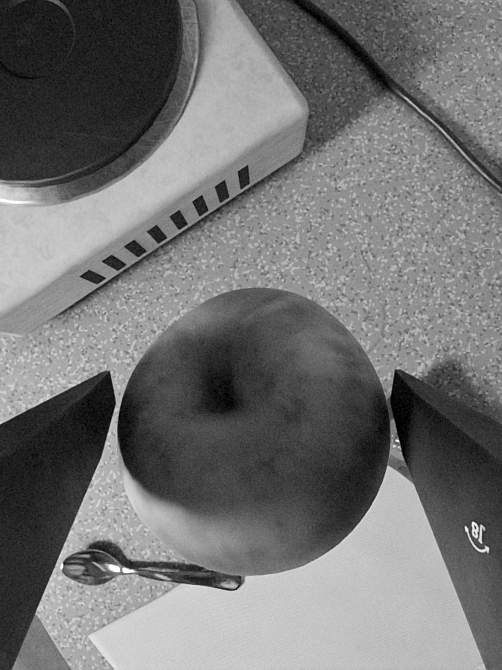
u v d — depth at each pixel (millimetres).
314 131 341
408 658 325
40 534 82
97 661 334
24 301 273
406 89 339
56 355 343
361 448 94
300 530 91
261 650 329
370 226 337
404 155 337
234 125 264
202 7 267
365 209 337
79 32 257
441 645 324
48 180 256
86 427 97
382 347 333
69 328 343
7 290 266
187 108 265
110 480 338
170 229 307
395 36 341
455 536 82
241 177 296
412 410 96
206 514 89
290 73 343
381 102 339
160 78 254
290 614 329
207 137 264
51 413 87
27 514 78
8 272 266
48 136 256
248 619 330
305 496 89
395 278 335
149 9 256
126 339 341
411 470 99
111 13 257
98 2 257
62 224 266
